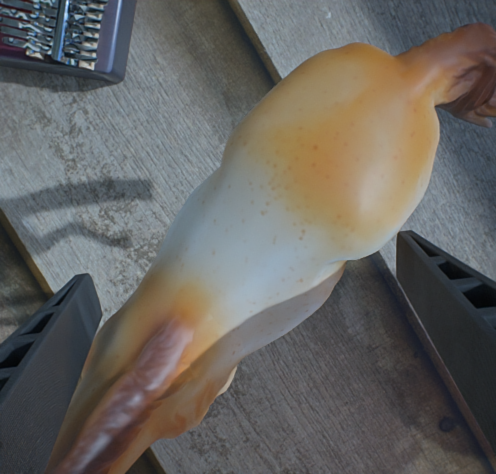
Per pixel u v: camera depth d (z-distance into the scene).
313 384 0.374
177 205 0.367
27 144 0.371
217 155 0.361
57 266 0.380
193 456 0.389
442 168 0.349
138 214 0.370
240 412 0.381
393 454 0.376
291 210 0.104
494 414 0.077
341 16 0.343
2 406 0.077
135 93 0.360
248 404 0.380
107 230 0.374
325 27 0.345
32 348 0.091
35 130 0.369
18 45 0.317
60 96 0.365
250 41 0.350
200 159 0.362
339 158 0.102
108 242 0.375
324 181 0.101
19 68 0.360
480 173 0.348
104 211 0.372
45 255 0.380
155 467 0.392
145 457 0.392
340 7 0.342
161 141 0.363
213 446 0.386
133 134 0.364
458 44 0.114
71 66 0.329
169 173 0.365
